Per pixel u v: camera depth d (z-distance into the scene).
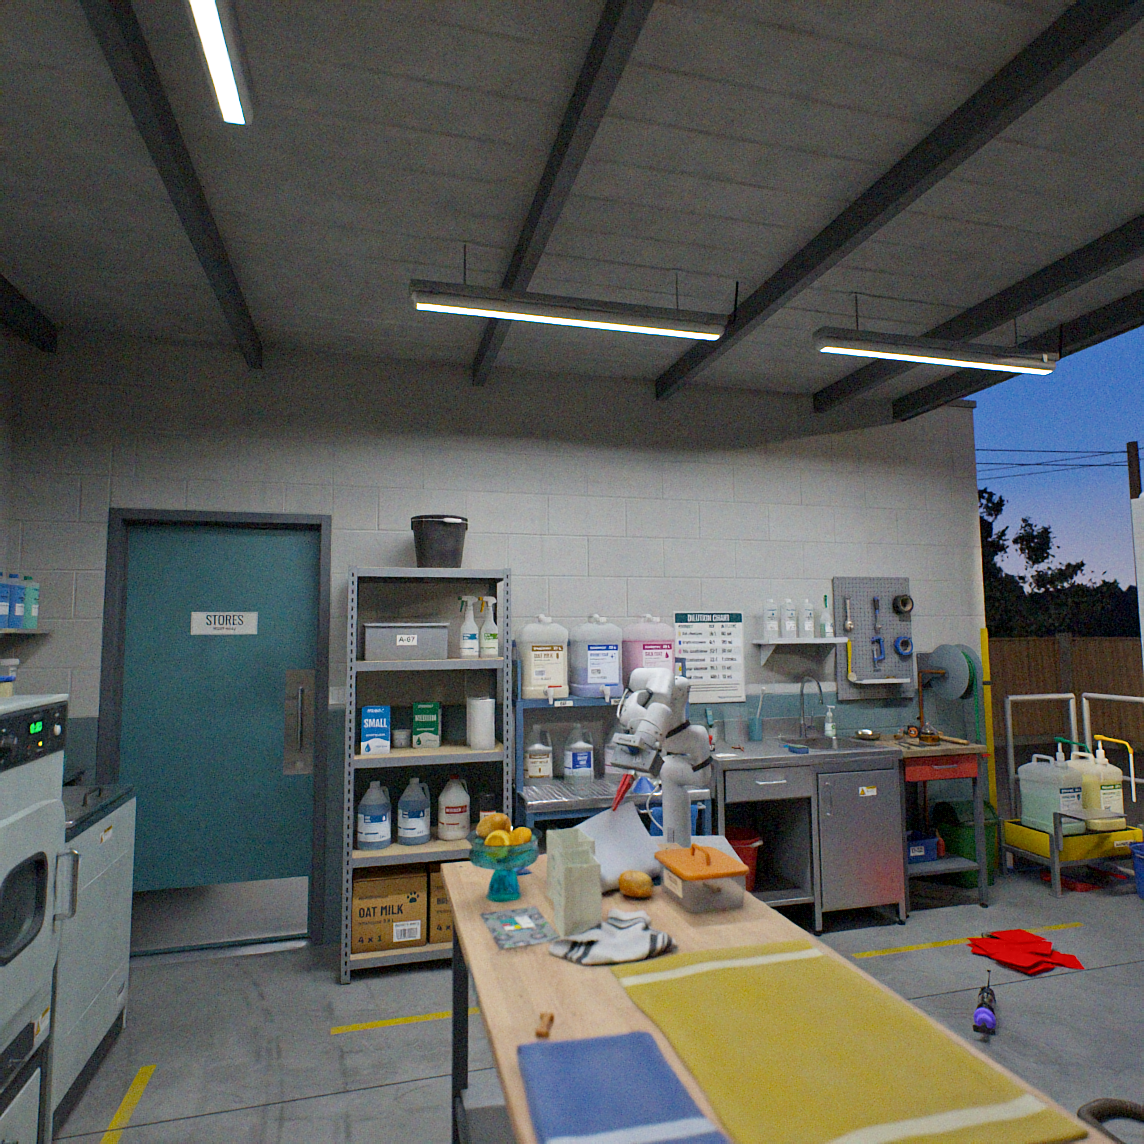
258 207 2.551
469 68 1.933
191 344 3.686
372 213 2.593
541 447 4.117
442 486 3.953
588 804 3.397
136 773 3.546
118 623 3.525
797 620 4.446
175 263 2.928
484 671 3.926
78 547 3.476
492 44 1.855
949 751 3.989
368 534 3.829
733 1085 1.031
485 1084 1.977
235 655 3.705
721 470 4.399
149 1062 2.621
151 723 3.581
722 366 4.117
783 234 2.754
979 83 2.002
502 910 1.700
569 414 4.178
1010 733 4.699
